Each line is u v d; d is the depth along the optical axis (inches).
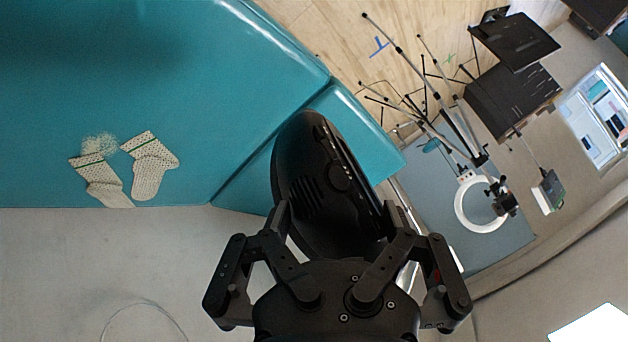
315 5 33.23
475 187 106.00
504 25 48.98
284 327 3.20
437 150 118.89
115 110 10.14
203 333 20.32
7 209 8.99
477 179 56.32
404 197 131.74
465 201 108.60
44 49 4.72
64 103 7.32
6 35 3.13
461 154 41.15
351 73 56.01
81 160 10.73
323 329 3.16
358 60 52.27
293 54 14.43
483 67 87.49
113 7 5.70
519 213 91.19
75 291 11.91
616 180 60.32
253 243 5.32
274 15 31.89
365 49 49.44
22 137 6.42
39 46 4.46
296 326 3.22
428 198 120.27
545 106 82.56
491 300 83.61
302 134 7.31
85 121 9.15
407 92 79.48
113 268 16.40
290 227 7.47
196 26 9.11
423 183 122.44
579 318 34.92
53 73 5.79
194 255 25.80
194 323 20.30
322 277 4.17
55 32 4.62
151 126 13.02
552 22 68.21
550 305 50.56
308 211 6.63
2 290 6.53
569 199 77.63
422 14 44.10
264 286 31.92
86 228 15.75
